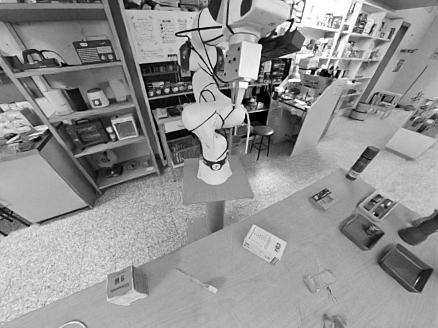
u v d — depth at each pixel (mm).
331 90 1811
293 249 491
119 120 1472
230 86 319
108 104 1372
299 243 506
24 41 1080
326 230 537
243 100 2424
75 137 1391
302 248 492
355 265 440
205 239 530
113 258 1242
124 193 1827
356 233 519
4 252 1247
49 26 1096
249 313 367
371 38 2534
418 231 454
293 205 632
